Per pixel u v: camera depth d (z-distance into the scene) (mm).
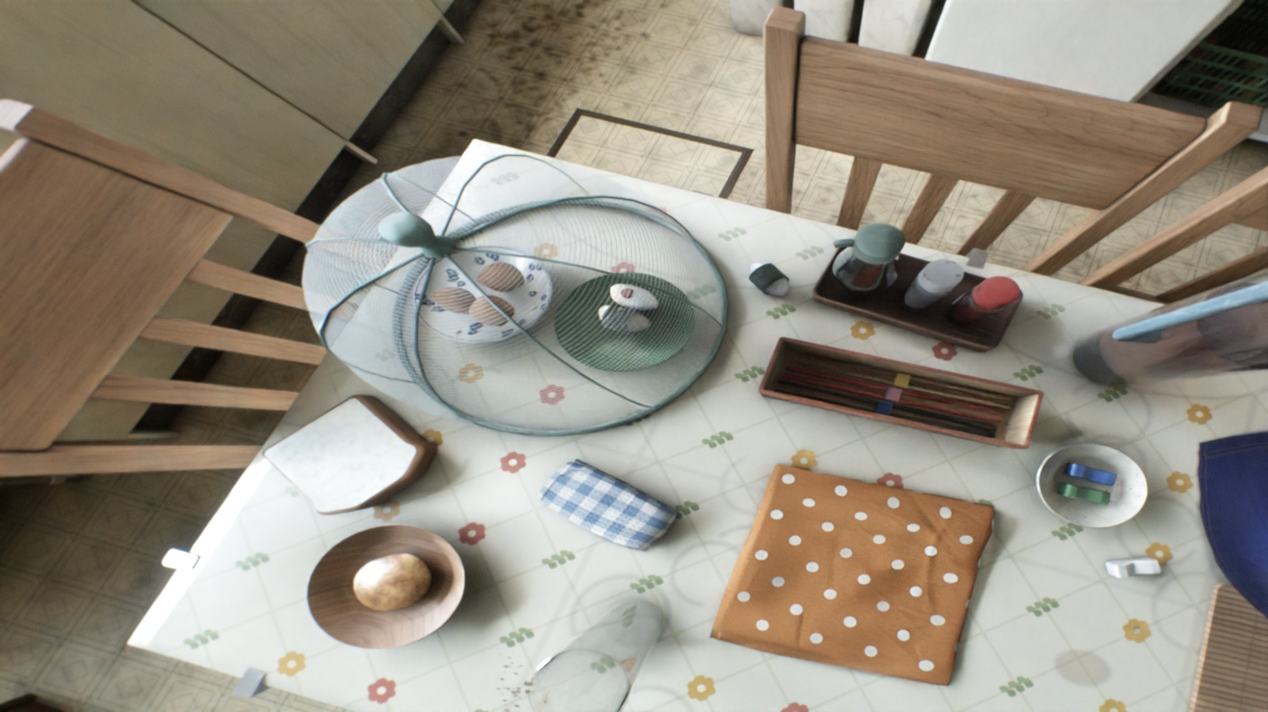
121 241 350
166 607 365
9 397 334
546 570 372
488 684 356
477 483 385
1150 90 1168
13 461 346
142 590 1010
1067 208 1211
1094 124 326
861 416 386
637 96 1268
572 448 392
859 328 415
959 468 391
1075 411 401
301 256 1167
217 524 377
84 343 355
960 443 395
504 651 360
